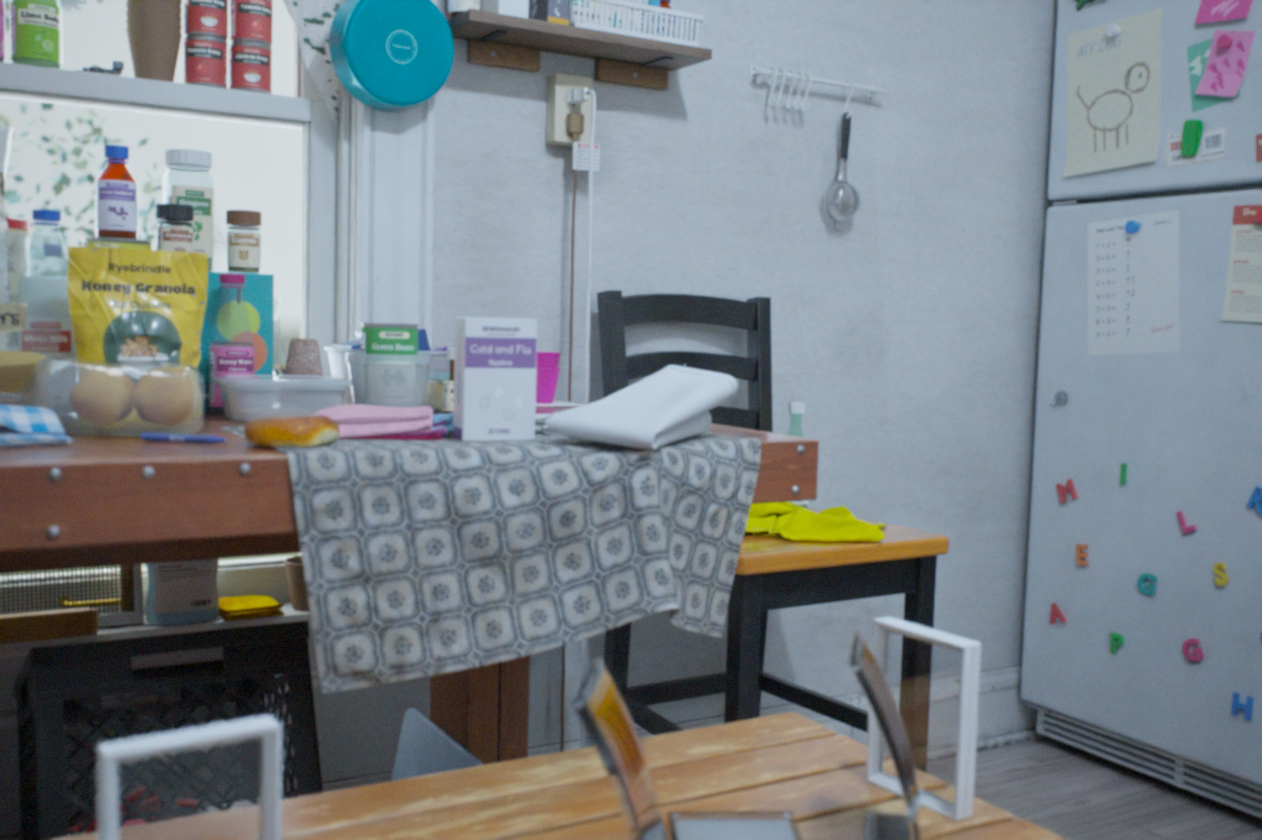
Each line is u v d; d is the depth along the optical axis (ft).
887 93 8.139
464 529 4.042
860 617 8.396
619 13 6.619
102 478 3.535
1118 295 8.227
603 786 3.920
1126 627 8.213
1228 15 7.476
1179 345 7.837
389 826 3.565
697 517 4.474
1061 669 8.687
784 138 7.739
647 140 7.231
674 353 7.250
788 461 4.811
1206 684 7.707
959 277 8.610
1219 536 7.615
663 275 7.364
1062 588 8.669
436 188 6.589
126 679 4.915
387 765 6.716
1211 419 7.650
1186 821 7.742
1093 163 8.363
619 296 6.928
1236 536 7.516
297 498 3.811
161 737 2.700
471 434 4.345
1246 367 7.444
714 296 7.565
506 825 3.596
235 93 6.168
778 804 3.814
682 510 4.415
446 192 6.620
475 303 6.759
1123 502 8.219
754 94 7.594
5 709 5.666
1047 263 8.743
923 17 8.245
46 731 4.720
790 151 7.771
